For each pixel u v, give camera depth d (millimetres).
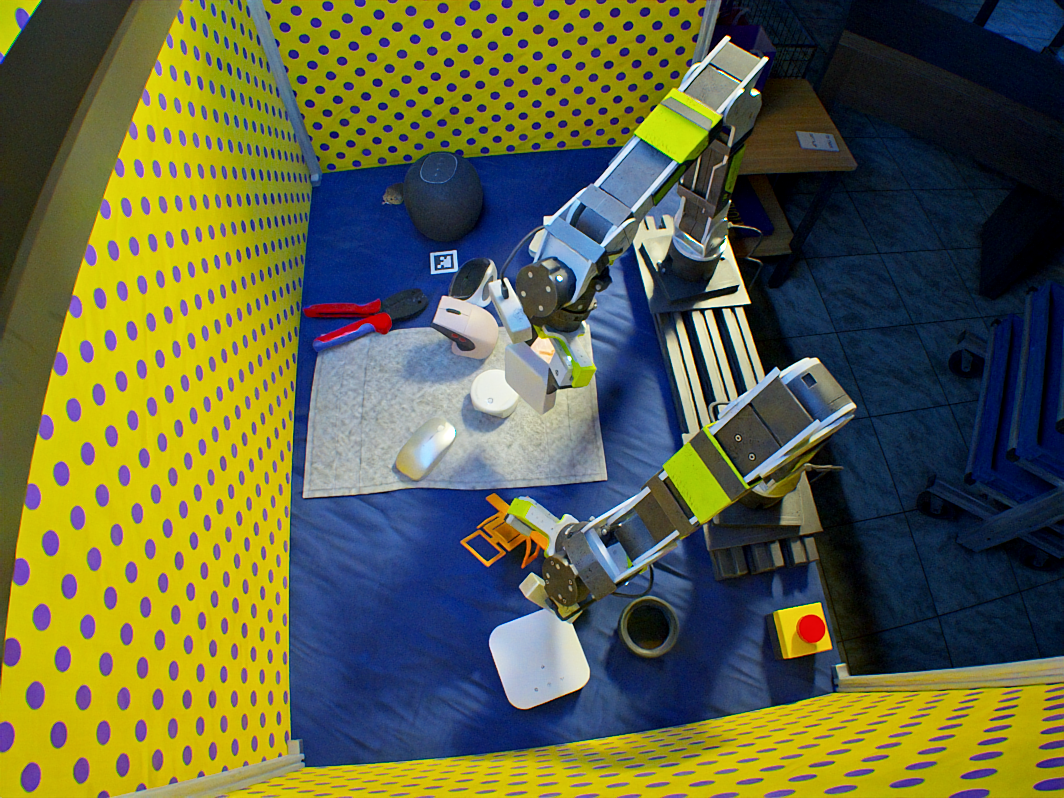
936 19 1709
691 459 579
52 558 388
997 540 1598
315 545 905
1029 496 1456
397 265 1143
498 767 636
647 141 666
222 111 776
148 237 575
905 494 1804
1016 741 299
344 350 1054
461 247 1164
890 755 359
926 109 1721
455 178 1044
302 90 1061
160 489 560
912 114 1759
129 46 119
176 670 533
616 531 675
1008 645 1588
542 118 1207
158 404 574
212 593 636
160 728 484
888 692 679
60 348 426
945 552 1720
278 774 674
